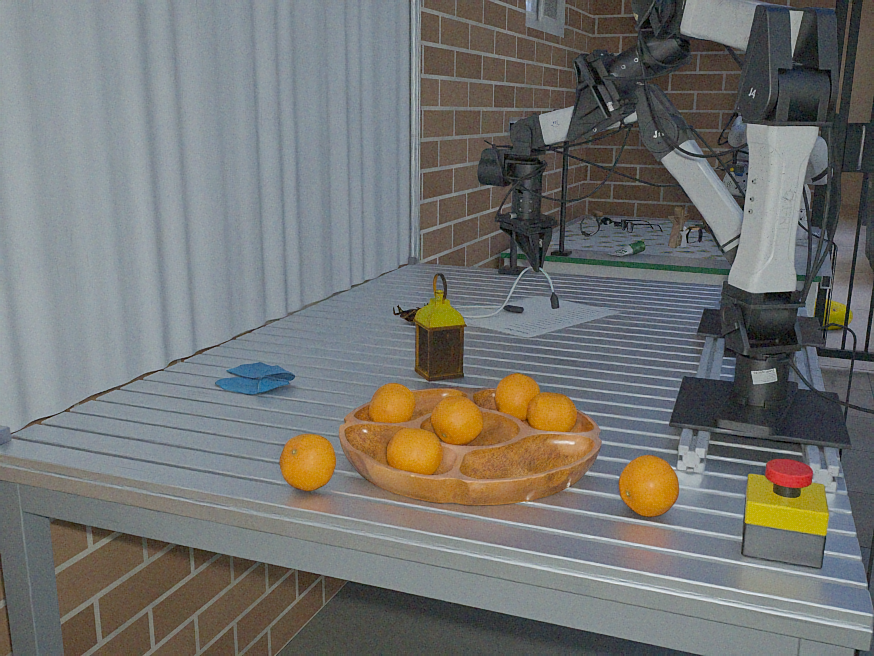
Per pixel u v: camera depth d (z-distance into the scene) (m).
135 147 1.237
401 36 2.102
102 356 1.216
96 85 1.152
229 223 1.481
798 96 0.963
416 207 2.221
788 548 0.771
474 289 1.944
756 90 0.975
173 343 1.374
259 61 1.526
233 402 1.184
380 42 1.985
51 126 1.090
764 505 0.770
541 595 0.805
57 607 1.093
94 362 1.206
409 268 2.192
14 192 1.044
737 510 0.878
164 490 0.929
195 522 0.931
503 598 0.820
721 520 0.856
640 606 0.773
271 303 1.642
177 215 1.341
